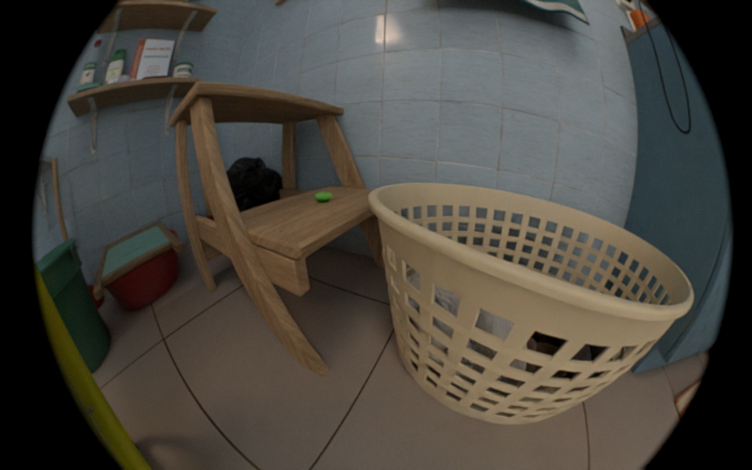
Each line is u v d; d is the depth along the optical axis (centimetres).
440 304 18.7
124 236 30.5
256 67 54.4
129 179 29.6
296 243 19.5
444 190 36.9
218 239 28.1
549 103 29.0
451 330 16.0
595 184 29.7
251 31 48.1
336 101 49.2
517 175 38.9
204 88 15.3
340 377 25.6
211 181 19.6
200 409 13.2
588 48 15.7
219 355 23.8
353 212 30.2
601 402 10.9
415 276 27.2
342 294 45.2
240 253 21.2
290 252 19.7
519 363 12.9
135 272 21.7
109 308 16.0
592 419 9.3
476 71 33.5
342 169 50.9
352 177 50.6
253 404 18.0
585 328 6.8
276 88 54.7
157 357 16.4
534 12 18.4
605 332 5.9
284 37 45.5
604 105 20.9
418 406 21.3
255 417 16.1
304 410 19.4
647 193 17.3
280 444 13.6
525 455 10.2
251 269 21.5
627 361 5.2
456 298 19.5
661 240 12.5
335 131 47.8
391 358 29.7
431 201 36.6
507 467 9.5
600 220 24.4
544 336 25.8
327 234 23.5
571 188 33.5
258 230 22.2
